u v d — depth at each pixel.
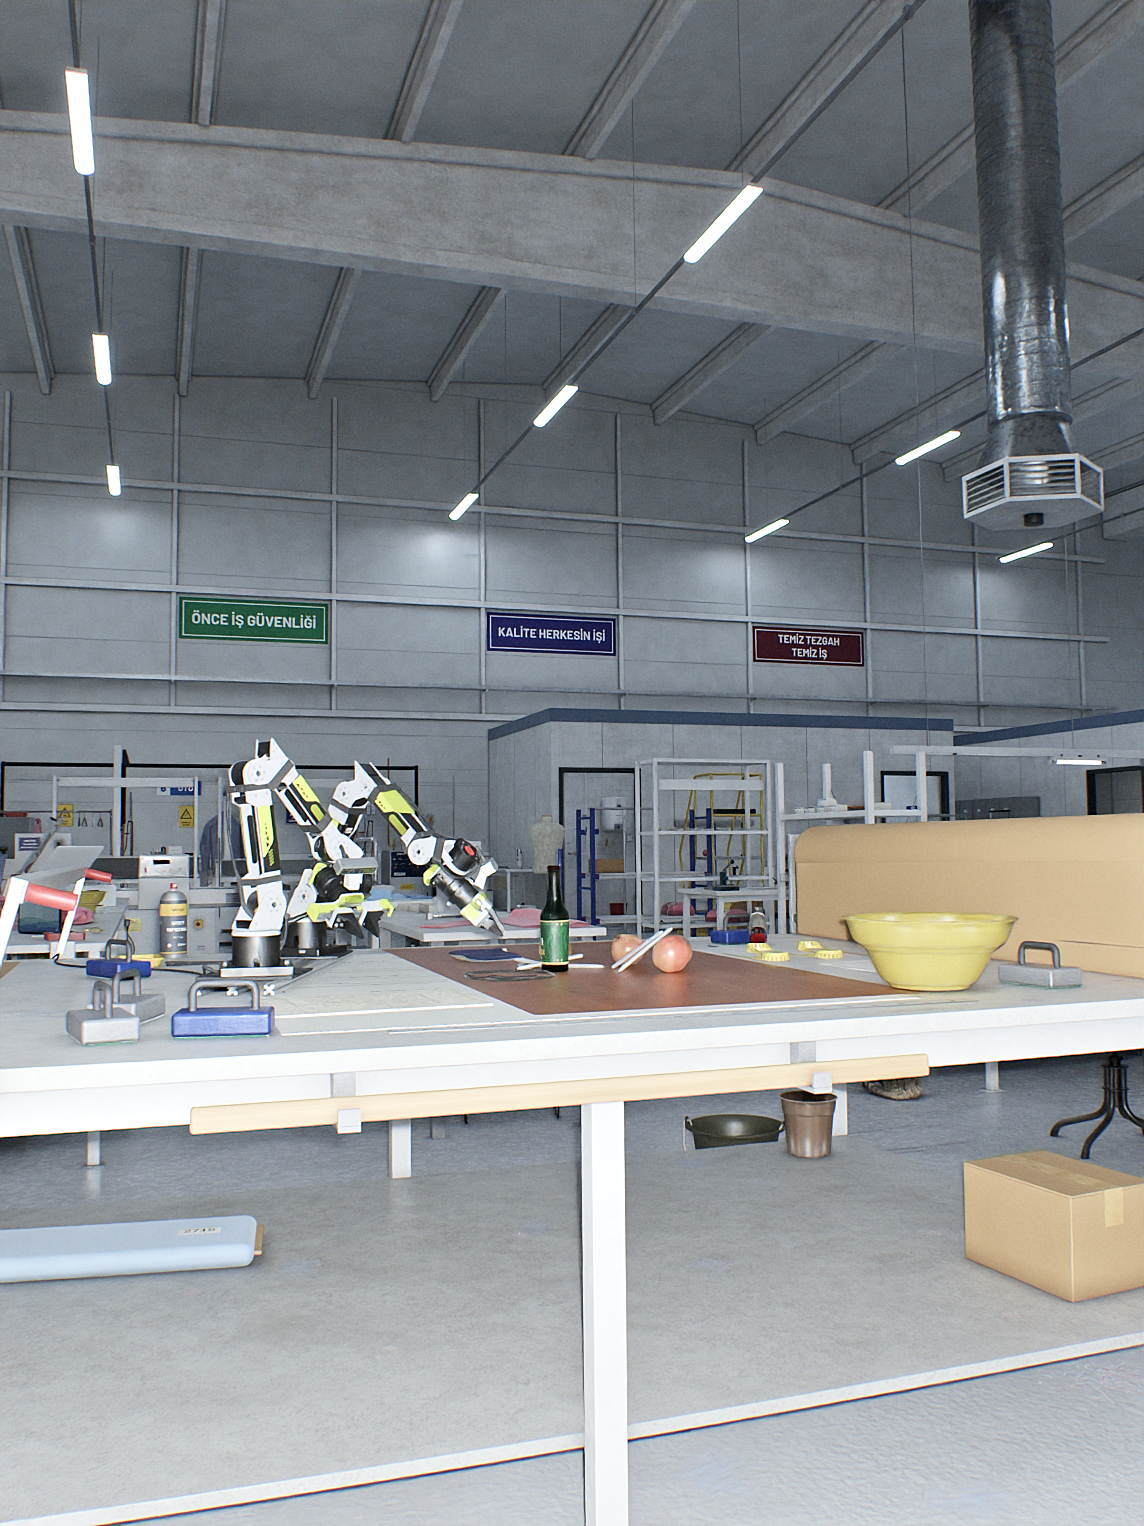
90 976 2.672
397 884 17.715
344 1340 2.193
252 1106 1.613
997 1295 2.371
